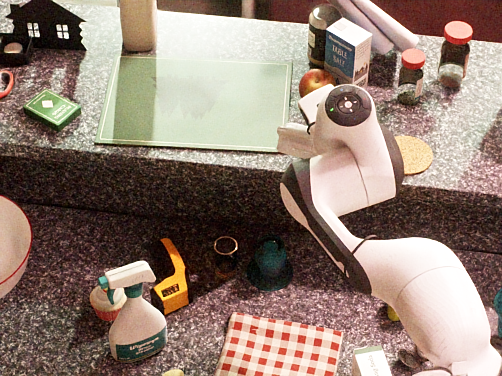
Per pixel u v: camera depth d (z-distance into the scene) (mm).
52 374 2205
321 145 1906
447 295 1597
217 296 2330
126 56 2496
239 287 2345
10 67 2481
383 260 1672
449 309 1584
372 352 2133
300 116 2383
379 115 2386
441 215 2352
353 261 1696
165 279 2305
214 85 2436
